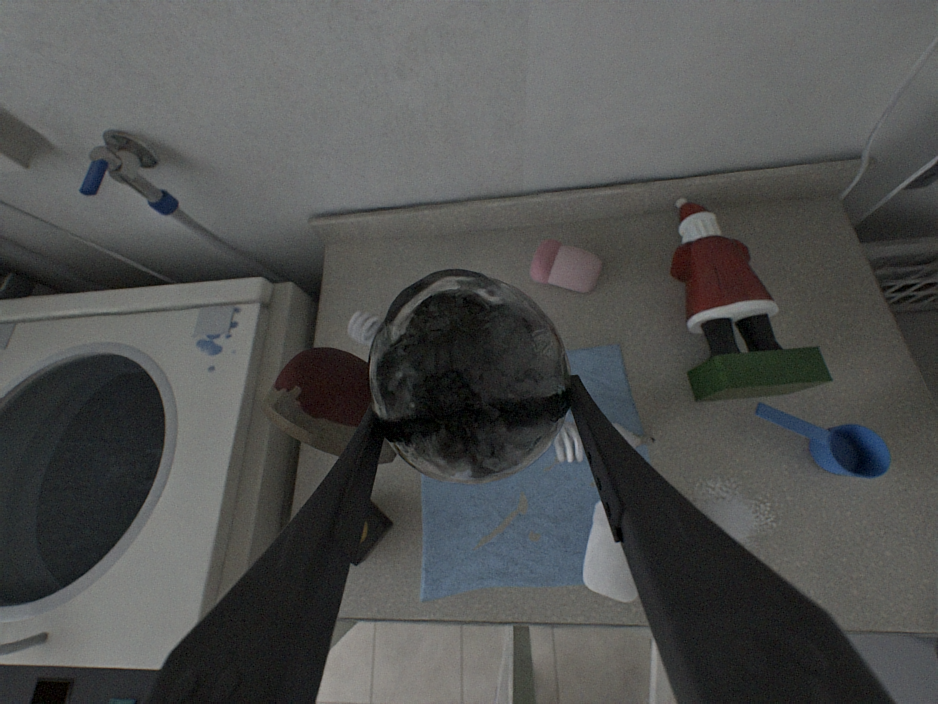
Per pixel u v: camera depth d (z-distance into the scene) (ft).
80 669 1.394
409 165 1.617
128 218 1.907
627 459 0.312
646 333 1.640
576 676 3.581
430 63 1.216
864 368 1.478
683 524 0.255
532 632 3.744
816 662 0.183
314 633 0.258
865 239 2.242
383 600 1.417
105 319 1.848
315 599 0.264
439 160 1.595
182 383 1.666
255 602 0.255
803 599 0.208
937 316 2.541
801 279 1.633
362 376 0.747
